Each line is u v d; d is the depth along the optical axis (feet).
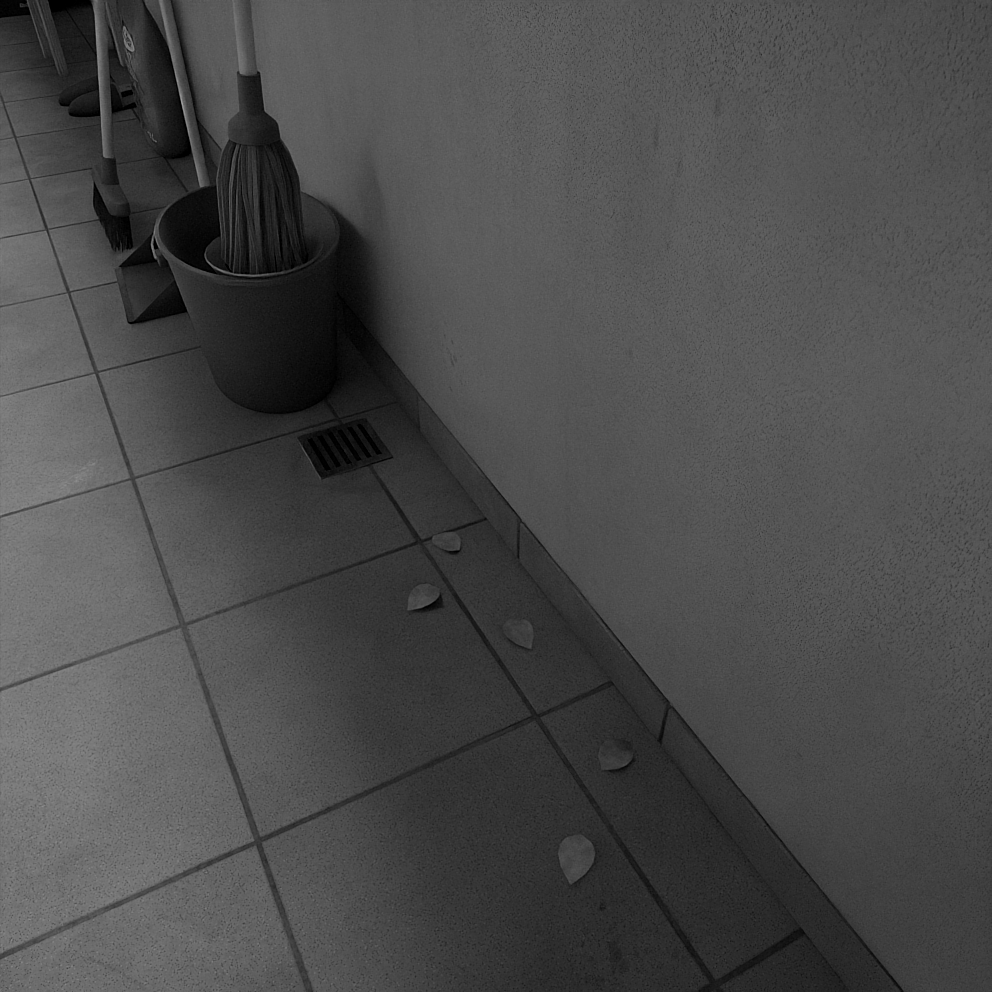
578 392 3.111
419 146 3.685
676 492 2.745
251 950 2.815
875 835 2.388
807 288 1.996
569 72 2.561
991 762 1.944
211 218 5.183
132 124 8.470
